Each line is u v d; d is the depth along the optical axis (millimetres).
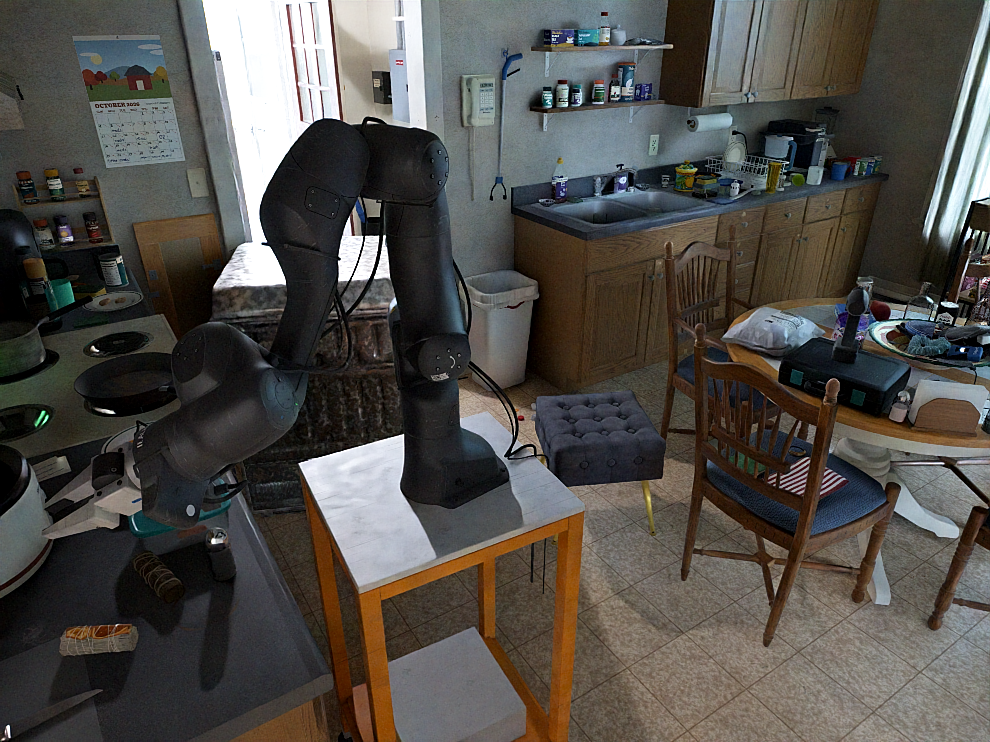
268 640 1060
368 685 1253
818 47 3954
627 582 2409
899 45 4094
